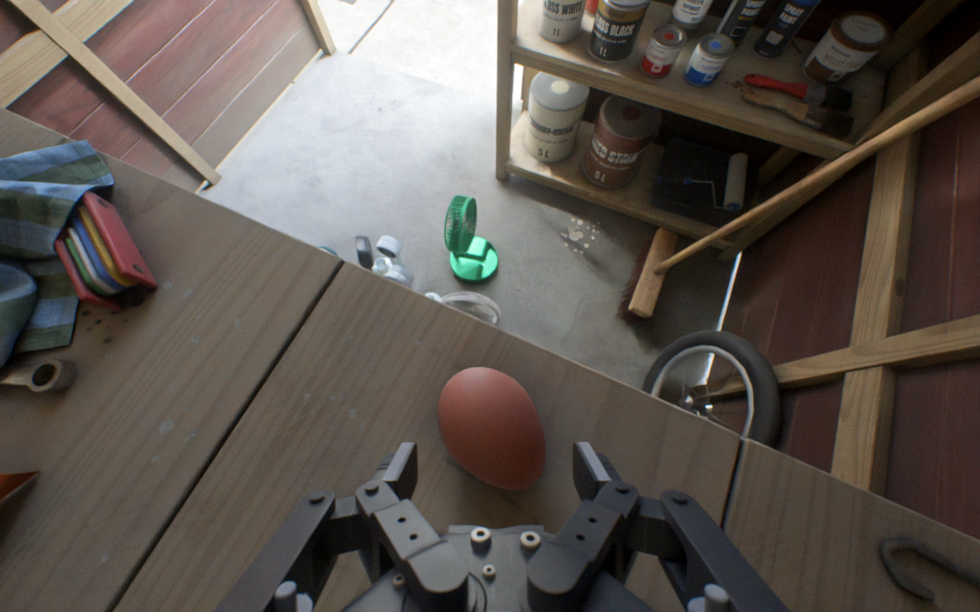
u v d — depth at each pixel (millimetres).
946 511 411
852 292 675
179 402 256
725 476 230
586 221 1280
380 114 1478
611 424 243
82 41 918
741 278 1119
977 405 425
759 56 835
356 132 1449
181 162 1261
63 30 879
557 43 873
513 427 190
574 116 1081
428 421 247
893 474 479
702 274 1199
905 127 519
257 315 276
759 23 904
